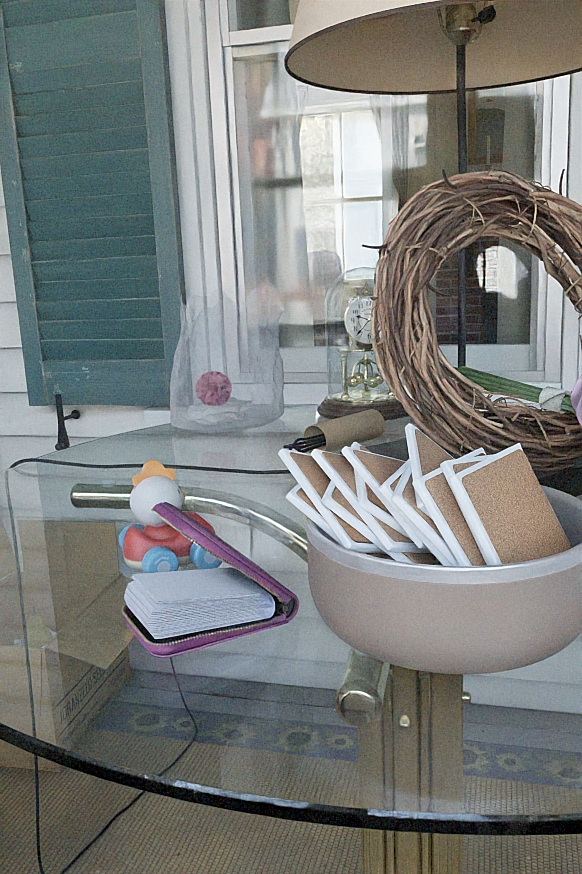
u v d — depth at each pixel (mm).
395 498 509
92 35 1584
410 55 984
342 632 528
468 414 807
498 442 812
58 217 1711
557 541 549
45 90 1653
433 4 653
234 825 1425
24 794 1535
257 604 590
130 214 1668
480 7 953
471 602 473
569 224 879
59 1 1590
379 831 993
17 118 1668
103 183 1657
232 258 1695
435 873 989
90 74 1612
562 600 489
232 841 1386
